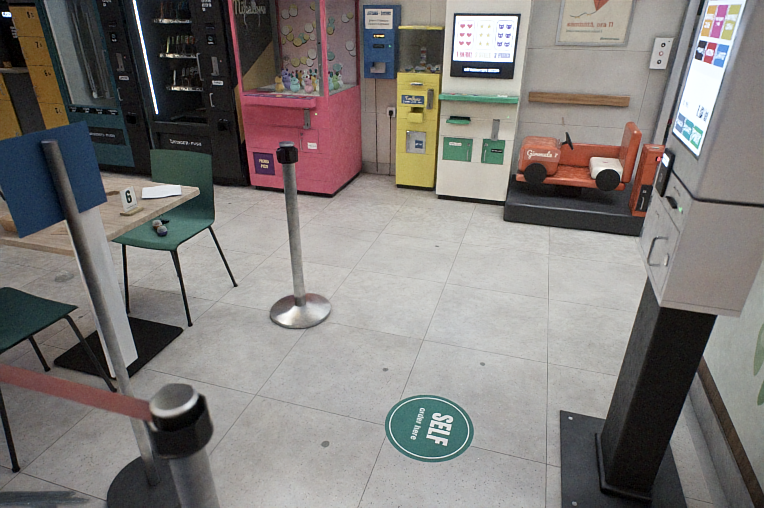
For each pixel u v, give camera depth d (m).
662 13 3.675
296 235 2.430
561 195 3.899
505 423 1.953
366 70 4.316
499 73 3.656
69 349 2.336
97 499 1.641
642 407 1.488
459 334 2.488
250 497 1.650
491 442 1.866
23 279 2.968
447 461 1.786
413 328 2.532
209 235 3.560
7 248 3.350
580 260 3.234
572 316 2.640
